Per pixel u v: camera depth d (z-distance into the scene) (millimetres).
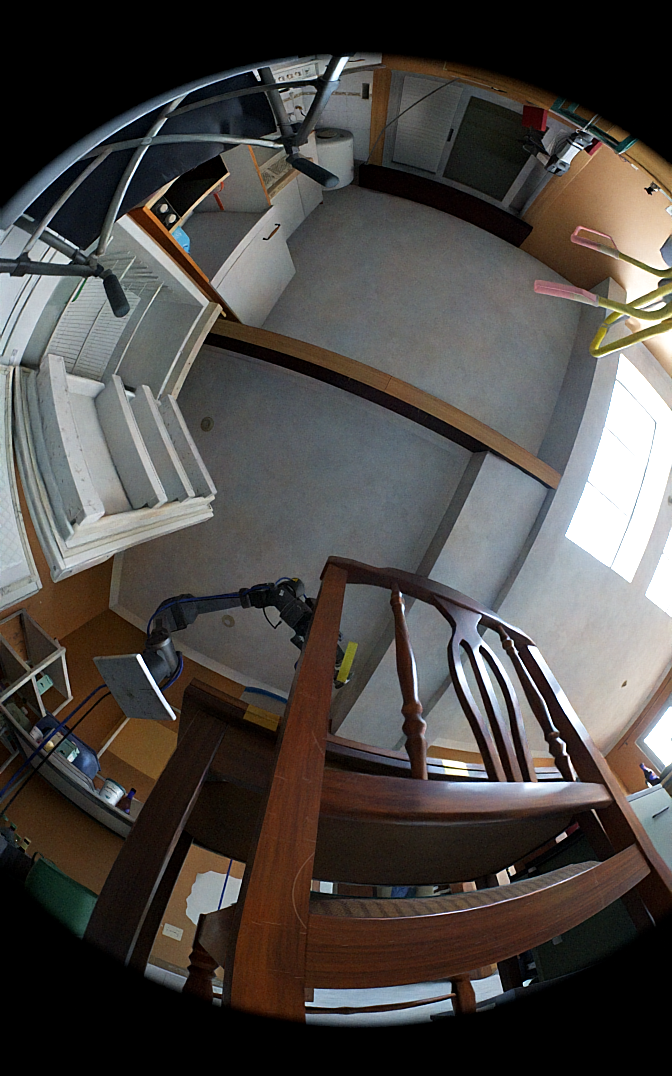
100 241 205
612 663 2377
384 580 505
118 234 383
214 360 1796
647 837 99
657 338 1418
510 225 1286
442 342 1796
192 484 1073
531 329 1749
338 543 2075
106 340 949
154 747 1283
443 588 544
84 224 145
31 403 383
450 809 156
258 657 2256
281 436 1926
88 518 468
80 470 463
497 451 1564
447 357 1819
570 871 112
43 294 282
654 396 1868
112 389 659
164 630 579
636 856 80
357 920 67
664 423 2058
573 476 1580
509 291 1679
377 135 720
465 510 1713
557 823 361
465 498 1722
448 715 1914
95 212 138
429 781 182
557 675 2360
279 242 1150
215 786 296
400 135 730
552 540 1661
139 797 913
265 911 59
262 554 2086
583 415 1499
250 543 2069
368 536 2068
